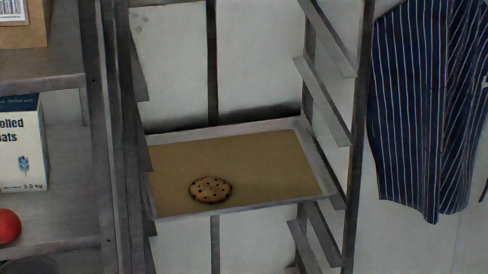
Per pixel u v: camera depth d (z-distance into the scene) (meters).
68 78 1.868
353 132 2.118
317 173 2.333
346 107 2.653
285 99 2.595
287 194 2.262
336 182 2.289
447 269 3.074
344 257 2.306
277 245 2.864
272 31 2.475
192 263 2.829
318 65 2.560
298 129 2.478
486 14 2.560
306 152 2.405
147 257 2.345
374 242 2.943
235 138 2.448
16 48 1.948
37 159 2.162
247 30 2.458
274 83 2.560
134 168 2.035
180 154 2.391
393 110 2.657
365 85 2.052
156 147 2.415
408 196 2.777
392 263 3.007
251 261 2.875
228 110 2.573
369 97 2.610
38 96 2.142
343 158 2.745
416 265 3.034
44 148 2.192
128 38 1.871
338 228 2.881
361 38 1.990
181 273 2.840
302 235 2.679
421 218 2.933
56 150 2.341
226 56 2.485
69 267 2.584
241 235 2.813
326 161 2.353
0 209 2.040
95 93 1.896
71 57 1.919
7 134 2.121
